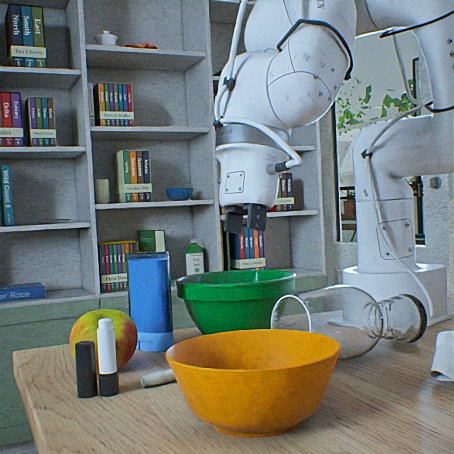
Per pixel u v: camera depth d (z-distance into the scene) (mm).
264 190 587
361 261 852
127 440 460
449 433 442
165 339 747
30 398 582
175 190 2607
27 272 2579
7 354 2268
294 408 436
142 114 2762
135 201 2520
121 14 2712
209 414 444
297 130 2952
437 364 557
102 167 2695
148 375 597
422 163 787
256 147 588
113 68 2704
